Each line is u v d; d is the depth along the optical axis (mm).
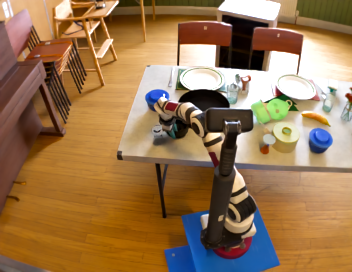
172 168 2199
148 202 1993
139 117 1508
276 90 1646
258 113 1373
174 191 2055
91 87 2942
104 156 2289
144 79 1744
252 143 1368
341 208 1877
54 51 2221
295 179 2089
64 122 2557
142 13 3297
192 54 3342
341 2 3627
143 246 1759
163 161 1334
